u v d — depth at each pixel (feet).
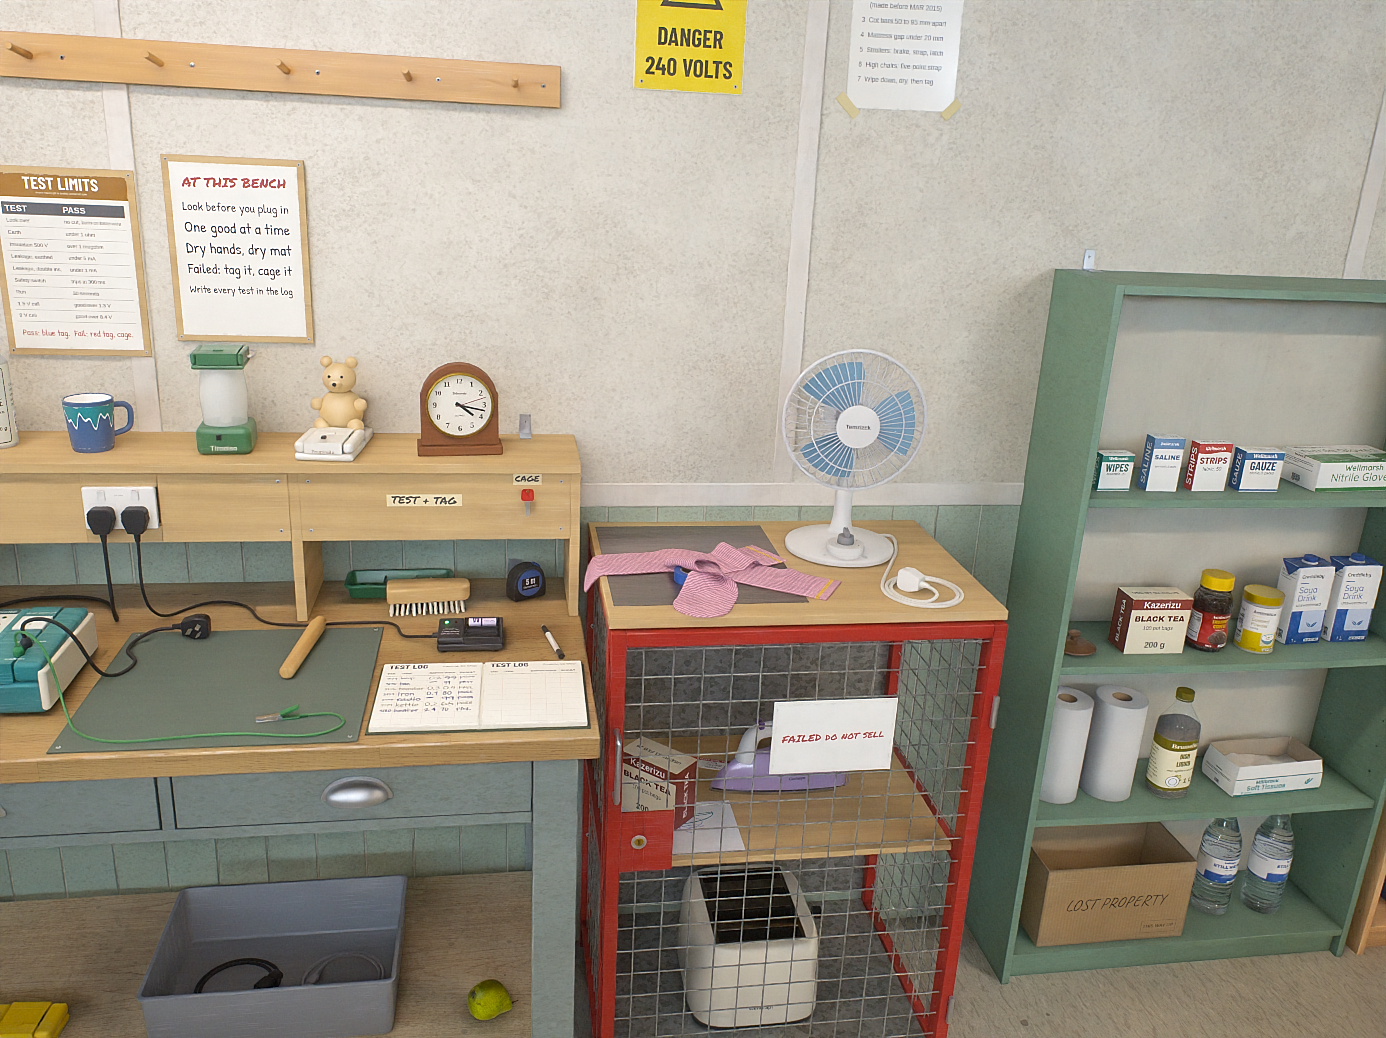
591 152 6.752
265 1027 6.386
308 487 6.445
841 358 6.813
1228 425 8.028
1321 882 8.951
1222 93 7.281
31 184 6.282
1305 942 8.800
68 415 6.259
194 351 6.274
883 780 7.700
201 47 6.176
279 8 6.237
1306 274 7.789
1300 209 7.628
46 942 7.110
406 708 5.708
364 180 6.591
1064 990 8.295
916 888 8.896
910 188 7.141
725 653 7.954
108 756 5.220
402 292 6.827
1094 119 7.196
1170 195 7.443
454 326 6.943
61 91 6.189
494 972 7.063
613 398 7.254
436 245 6.774
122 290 6.534
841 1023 7.570
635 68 6.632
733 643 6.149
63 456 6.259
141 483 6.283
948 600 6.510
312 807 5.593
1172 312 7.677
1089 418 7.034
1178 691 8.141
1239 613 8.048
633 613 6.106
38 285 6.452
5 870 7.579
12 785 5.298
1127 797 8.267
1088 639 8.026
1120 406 7.838
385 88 6.394
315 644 6.399
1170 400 7.887
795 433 7.537
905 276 7.318
